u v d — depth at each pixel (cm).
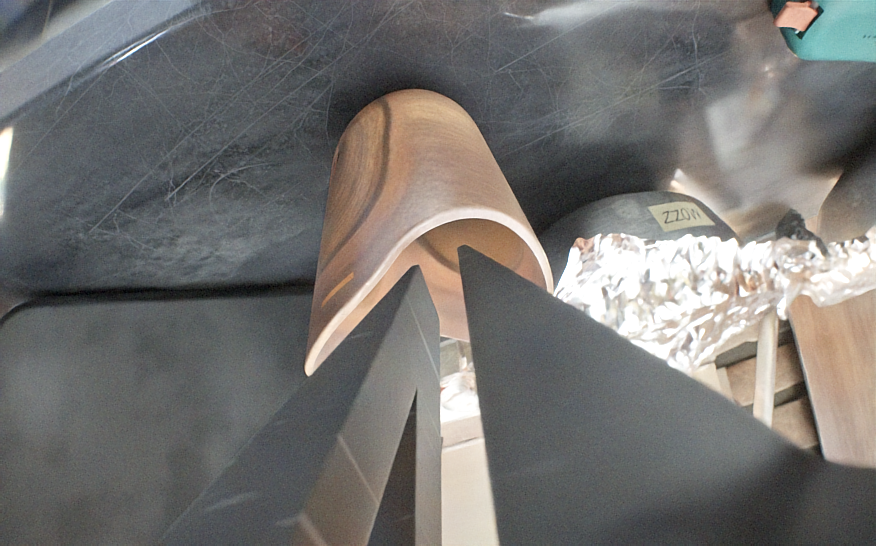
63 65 16.0
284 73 18.4
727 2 20.1
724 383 78.7
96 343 25.8
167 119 18.6
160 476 24.7
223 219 25.4
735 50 23.2
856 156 38.5
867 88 29.0
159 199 22.6
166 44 15.8
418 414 6.6
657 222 28.0
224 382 28.2
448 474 85.4
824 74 26.6
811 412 79.6
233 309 30.1
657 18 20.3
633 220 28.5
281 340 30.7
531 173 29.1
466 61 20.2
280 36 16.9
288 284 33.9
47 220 21.4
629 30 20.6
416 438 6.4
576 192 32.5
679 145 30.3
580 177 30.9
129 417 25.2
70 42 16.3
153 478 24.5
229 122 19.7
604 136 27.5
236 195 24.0
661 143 29.6
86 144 18.3
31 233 21.8
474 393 35.4
